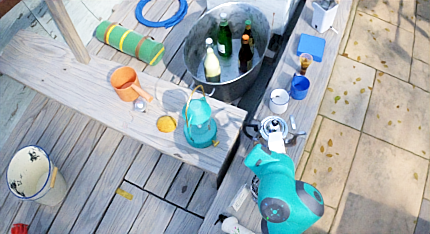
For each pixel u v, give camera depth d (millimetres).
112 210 1522
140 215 1509
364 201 2161
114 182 1584
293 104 1540
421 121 2405
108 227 1485
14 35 1684
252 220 1318
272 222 787
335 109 2483
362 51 2719
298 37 1714
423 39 2779
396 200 2145
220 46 1797
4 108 1726
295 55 1662
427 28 2843
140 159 1634
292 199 778
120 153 1650
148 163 1623
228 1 1886
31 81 1522
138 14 2021
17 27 1692
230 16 1806
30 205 1536
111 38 1842
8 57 1610
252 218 1321
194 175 1588
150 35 1980
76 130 1719
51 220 1500
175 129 1371
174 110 1410
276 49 2052
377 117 2432
